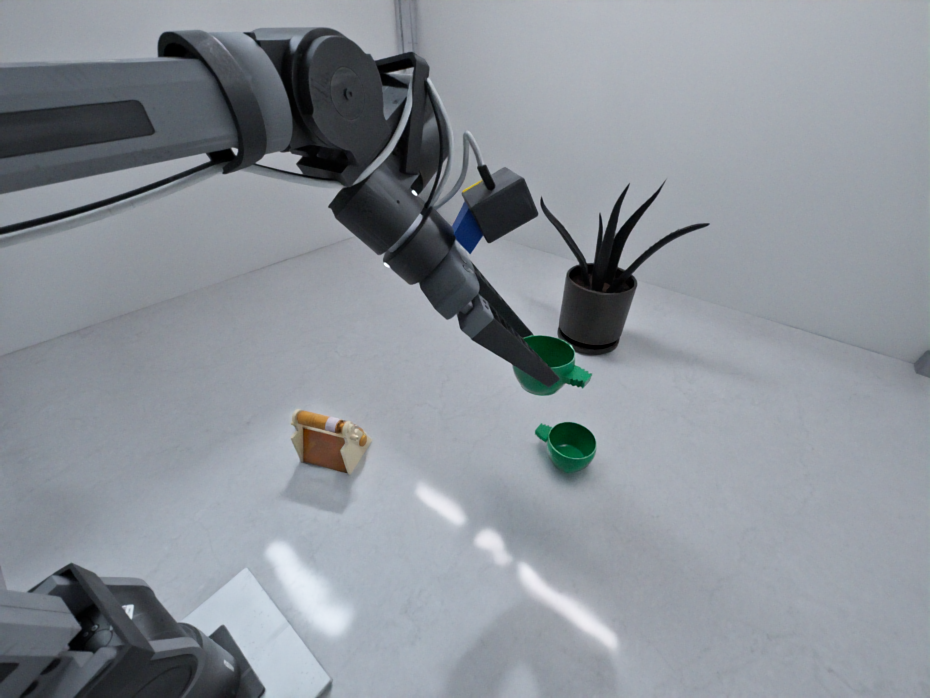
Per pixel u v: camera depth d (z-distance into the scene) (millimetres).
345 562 437
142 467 531
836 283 762
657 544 460
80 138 147
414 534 464
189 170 213
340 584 419
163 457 545
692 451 570
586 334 719
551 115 946
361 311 861
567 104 911
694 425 611
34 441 562
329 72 209
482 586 420
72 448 554
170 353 730
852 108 641
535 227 1126
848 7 595
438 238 306
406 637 382
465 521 478
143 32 693
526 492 512
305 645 369
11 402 623
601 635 387
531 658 371
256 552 444
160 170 785
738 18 673
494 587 420
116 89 151
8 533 457
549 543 459
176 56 197
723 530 476
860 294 748
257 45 192
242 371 693
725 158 776
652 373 710
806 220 745
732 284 877
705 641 385
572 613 401
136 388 653
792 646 383
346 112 225
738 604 411
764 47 670
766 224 786
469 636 384
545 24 860
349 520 476
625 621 397
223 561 436
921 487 530
